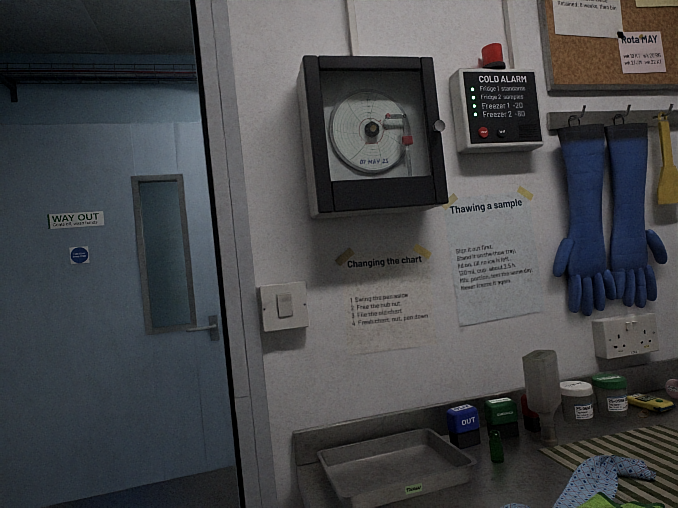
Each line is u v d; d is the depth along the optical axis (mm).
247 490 798
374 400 872
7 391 1993
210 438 2215
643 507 560
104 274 2122
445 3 948
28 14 2069
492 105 910
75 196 2105
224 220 810
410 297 898
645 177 999
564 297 985
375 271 883
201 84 866
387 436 835
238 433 800
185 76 2465
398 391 884
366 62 795
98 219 2124
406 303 895
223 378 2246
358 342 868
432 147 818
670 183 1023
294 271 846
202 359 2223
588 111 1009
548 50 988
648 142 1059
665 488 619
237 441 852
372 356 875
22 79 2325
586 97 1023
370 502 647
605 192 1023
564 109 1007
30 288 2037
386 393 878
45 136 2083
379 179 791
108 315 2118
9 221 2027
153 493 2132
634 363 1021
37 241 2053
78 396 2068
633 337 982
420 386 896
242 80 839
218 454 2222
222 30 824
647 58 1055
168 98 2546
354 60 790
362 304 873
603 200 1021
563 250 949
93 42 2356
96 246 2119
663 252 1010
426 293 906
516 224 963
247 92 840
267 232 837
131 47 2443
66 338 2066
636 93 1057
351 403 861
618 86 1029
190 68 2582
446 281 919
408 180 804
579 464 711
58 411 2043
